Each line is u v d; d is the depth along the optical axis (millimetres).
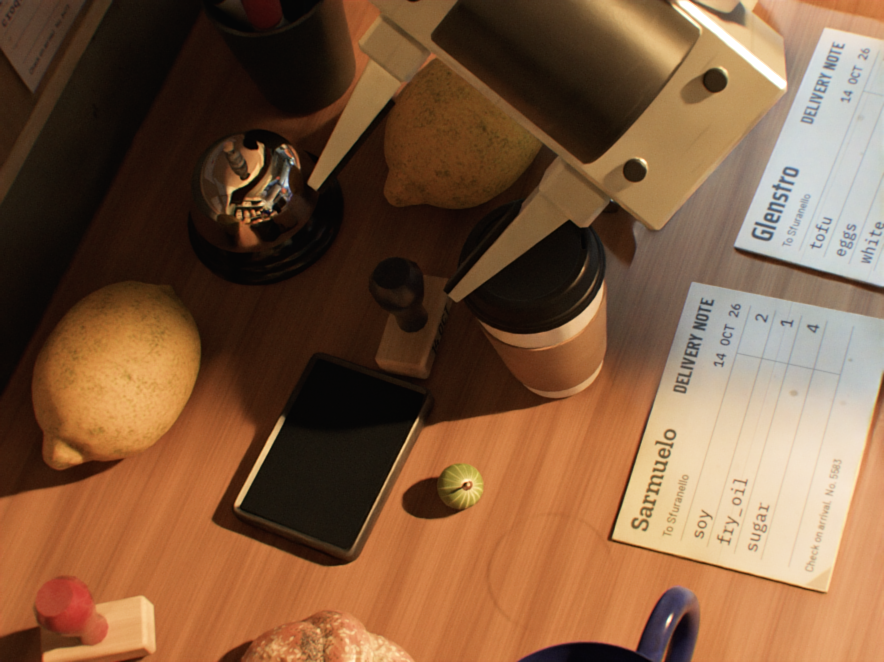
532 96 429
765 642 788
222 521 868
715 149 442
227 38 912
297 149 919
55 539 880
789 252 875
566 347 800
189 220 949
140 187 973
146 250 952
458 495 830
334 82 955
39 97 915
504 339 796
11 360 970
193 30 1019
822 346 848
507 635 813
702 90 438
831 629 785
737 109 438
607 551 822
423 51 464
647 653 695
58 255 989
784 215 886
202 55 1009
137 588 859
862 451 820
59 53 922
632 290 885
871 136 898
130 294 864
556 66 421
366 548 846
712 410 843
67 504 888
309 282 923
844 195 885
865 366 839
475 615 820
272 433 873
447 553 837
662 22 424
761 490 820
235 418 893
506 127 875
